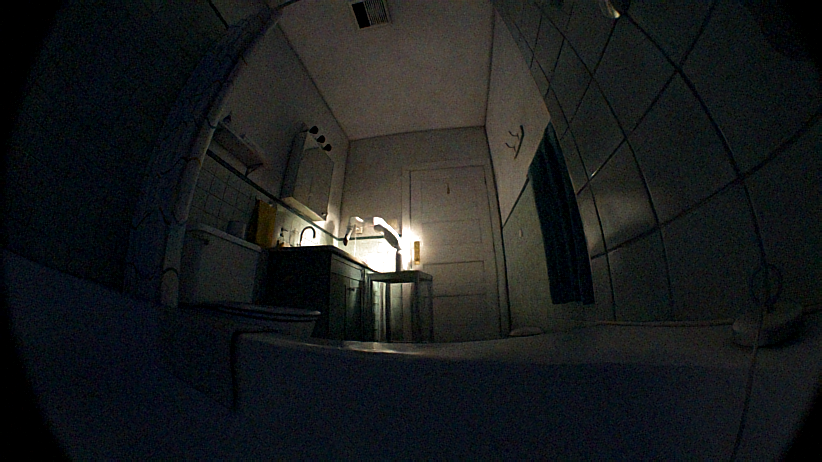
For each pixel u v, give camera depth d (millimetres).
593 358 145
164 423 202
